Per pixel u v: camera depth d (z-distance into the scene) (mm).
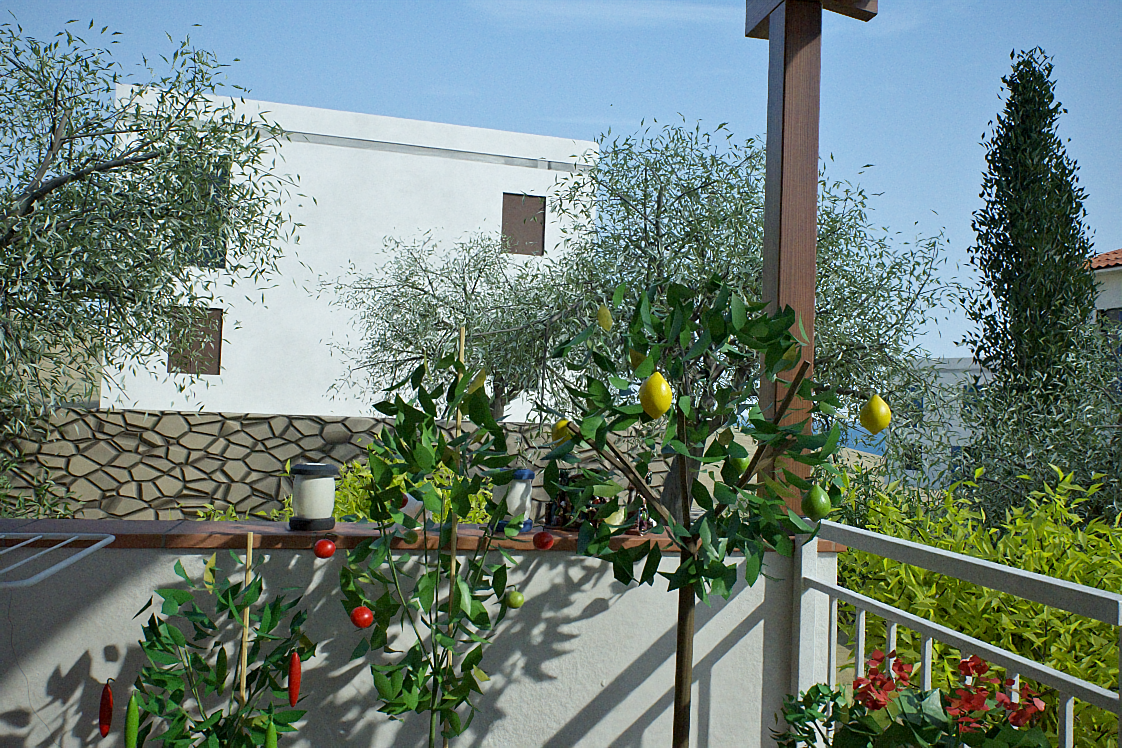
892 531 3179
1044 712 2831
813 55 2317
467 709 2048
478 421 1728
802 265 2294
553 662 2090
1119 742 1245
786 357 1669
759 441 2349
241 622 1611
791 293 2286
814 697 1422
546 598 2091
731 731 2169
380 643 1853
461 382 1800
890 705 1195
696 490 1990
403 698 1686
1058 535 3010
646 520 2197
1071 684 1340
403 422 1770
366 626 1595
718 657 2168
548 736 2082
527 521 2158
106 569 1910
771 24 2388
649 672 2133
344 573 1699
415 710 1832
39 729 1876
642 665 2131
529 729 2074
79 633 1896
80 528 1954
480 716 2054
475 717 2051
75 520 2074
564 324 6006
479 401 1700
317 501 2052
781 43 2323
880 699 1153
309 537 1978
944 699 1213
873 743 1151
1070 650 3141
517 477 2135
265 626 1691
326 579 1997
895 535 3270
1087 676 2834
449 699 1767
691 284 6084
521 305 6469
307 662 1984
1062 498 3096
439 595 2044
